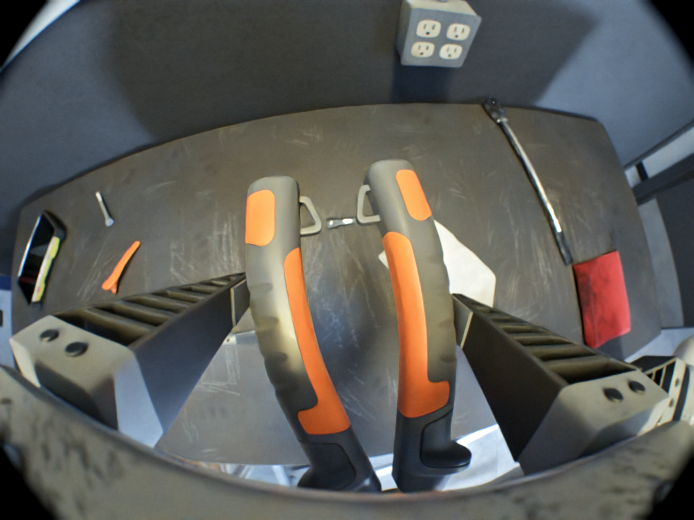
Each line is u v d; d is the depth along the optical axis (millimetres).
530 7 253
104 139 398
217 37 288
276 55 351
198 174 445
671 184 1051
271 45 330
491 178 454
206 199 434
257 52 337
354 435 77
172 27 243
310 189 440
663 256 1215
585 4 209
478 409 371
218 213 429
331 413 74
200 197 435
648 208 1302
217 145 458
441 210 437
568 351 53
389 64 403
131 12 189
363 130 467
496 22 298
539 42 322
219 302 71
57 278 394
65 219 424
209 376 374
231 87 396
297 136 462
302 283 85
